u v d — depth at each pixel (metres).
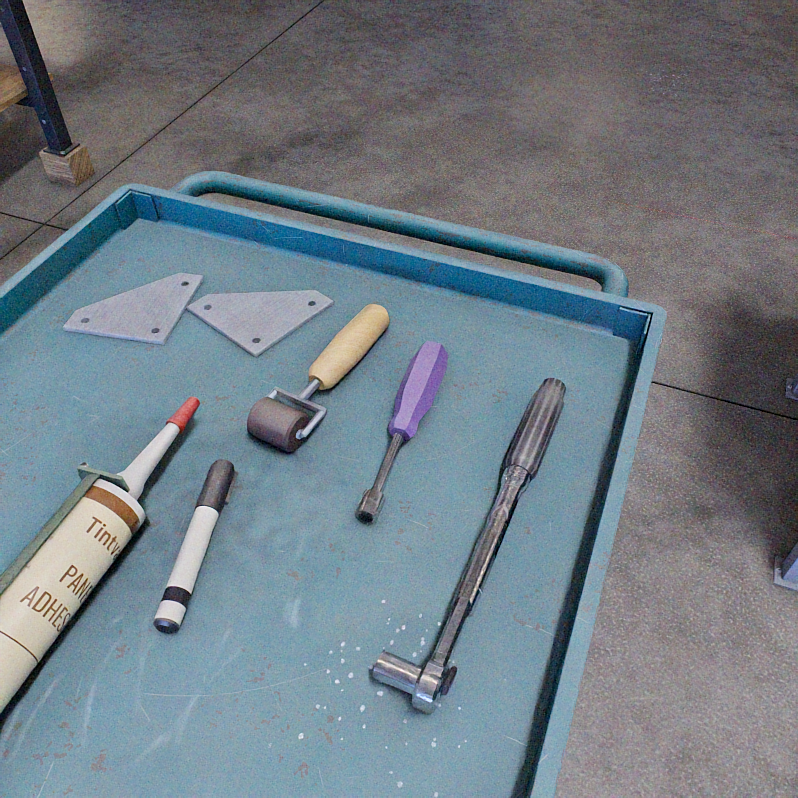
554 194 2.373
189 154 2.543
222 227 0.798
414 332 0.703
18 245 2.197
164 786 0.437
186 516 0.564
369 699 0.471
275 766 0.444
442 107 2.772
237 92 2.857
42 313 0.722
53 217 2.295
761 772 1.213
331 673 0.482
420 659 0.488
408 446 0.610
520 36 3.212
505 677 0.480
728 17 3.353
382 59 3.056
